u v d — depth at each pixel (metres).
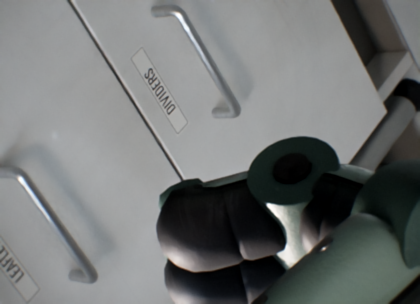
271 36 1.293
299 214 0.148
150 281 1.178
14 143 1.064
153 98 1.177
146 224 1.173
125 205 1.154
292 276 0.116
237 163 1.259
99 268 1.133
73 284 1.112
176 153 1.199
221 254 0.152
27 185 1.028
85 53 1.118
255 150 1.278
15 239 1.066
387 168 0.125
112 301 1.145
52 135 1.093
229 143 1.251
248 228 0.150
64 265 1.104
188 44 1.208
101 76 1.132
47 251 1.091
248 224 0.150
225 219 0.151
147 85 1.171
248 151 1.270
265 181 0.151
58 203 1.099
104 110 1.135
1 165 1.055
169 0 1.190
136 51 1.161
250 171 0.153
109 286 1.142
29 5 1.072
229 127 1.250
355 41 1.502
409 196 0.115
